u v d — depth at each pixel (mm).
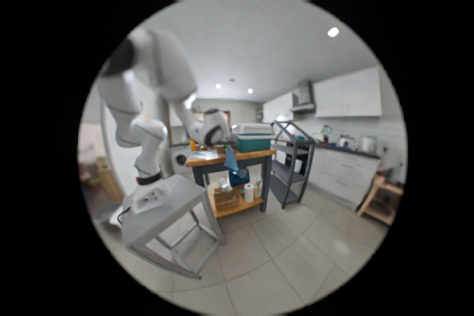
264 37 506
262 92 2164
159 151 1692
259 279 267
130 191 627
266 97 2515
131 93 104
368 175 428
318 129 1457
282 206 1004
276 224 787
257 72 1266
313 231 569
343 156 759
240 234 703
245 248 546
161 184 295
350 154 662
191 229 606
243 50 739
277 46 615
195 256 416
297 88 1659
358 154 545
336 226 496
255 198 986
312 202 992
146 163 234
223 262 407
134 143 195
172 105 178
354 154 610
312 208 885
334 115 912
